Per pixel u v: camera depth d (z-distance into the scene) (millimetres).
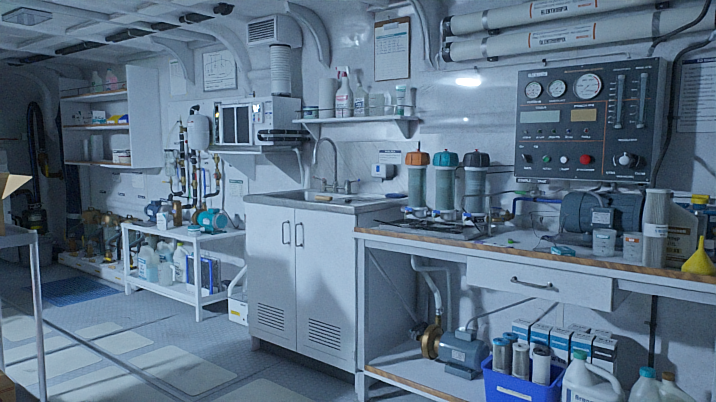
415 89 2638
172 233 3446
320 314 2477
